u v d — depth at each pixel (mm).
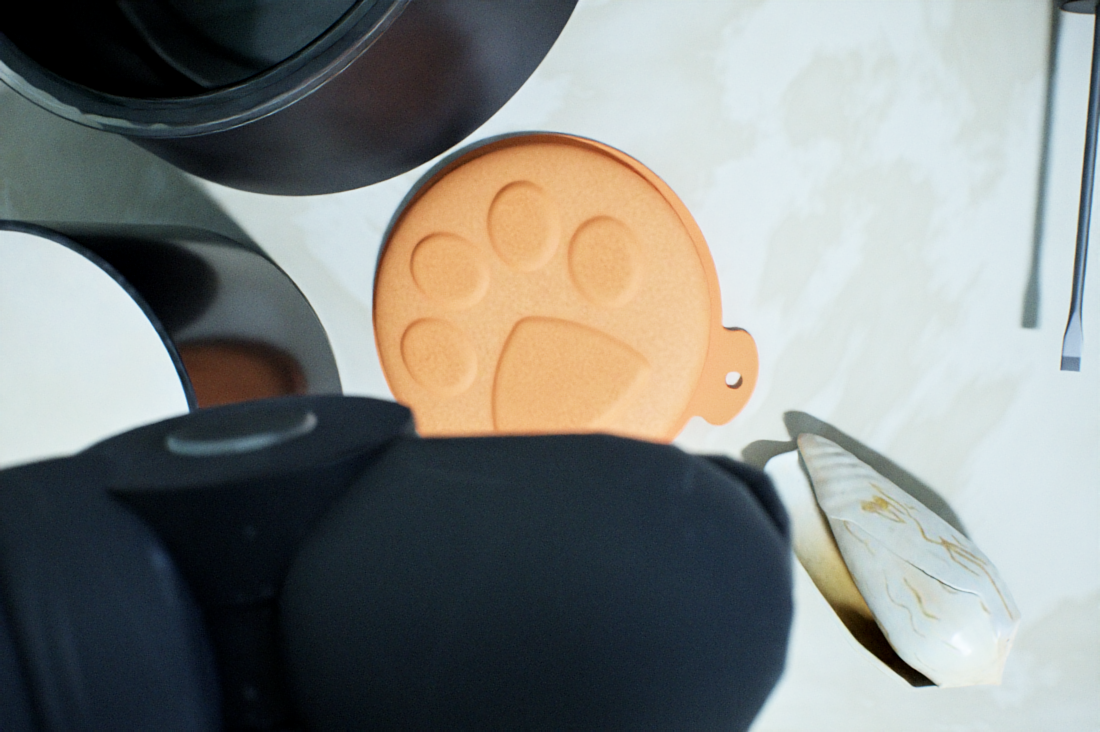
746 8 253
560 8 259
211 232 291
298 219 289
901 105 246
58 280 244
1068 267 239
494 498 56
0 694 51
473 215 264
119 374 241
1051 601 246
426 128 262
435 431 274
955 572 227
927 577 227
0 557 54
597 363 258
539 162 260
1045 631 247
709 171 259
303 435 64
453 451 60
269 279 281
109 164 304
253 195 292
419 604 55
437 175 276
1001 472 247
